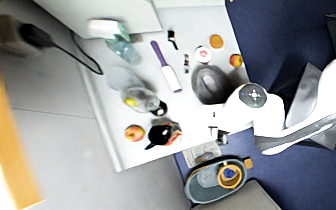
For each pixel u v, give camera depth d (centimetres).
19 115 29.5
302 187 177.0
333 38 207.1
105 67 57.3
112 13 48.6
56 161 34.4
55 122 37.2
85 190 39.5
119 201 50.6
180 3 66.5
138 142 60.1
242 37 160.5
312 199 181.1
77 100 46.8
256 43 165.9
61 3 39.8
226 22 75.6
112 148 54.0
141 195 64.5
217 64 73.0
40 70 37.0
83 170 41.0
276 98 43.8
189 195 112.0
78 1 41.1
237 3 160.5
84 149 43.7
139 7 50.0
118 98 58.4
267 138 39.8
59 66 43.5
